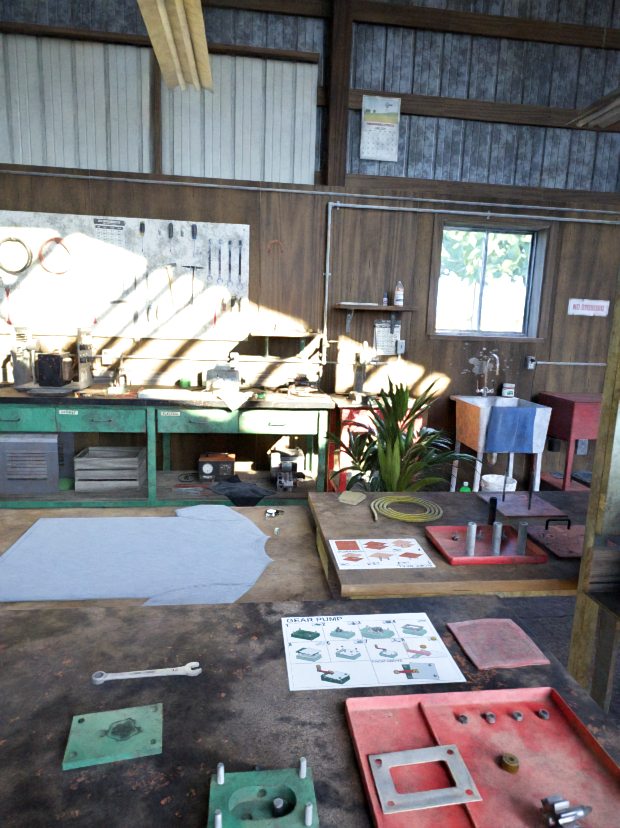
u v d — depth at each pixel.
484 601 1.148
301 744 0.744
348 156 4.175
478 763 0.721
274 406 3.484
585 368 4.509
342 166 3.996
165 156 3.999
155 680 0.863
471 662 0.939
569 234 4.290
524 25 4.115
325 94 4.025
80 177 3.760
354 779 0.691
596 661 1.211
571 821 0.609
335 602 1.121
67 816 0.626
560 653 2.379
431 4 4.043
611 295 4.424
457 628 1.034
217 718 0.786
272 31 3.941
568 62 4.242
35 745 0.726
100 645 0.948
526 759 0.730
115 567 1.336
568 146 4.376
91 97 3.871
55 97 3.843
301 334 3.864
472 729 0.781
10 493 3.539
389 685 0.871
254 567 1.362
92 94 3.869
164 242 3.902
